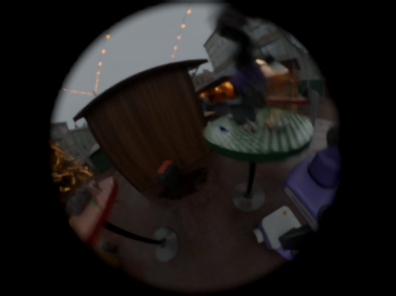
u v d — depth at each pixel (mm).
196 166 1916
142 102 1215
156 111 1377
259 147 243
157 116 1415
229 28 53
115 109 1030
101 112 911
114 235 717
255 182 1052
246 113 386
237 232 614
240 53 90
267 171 1094
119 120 1125
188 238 705
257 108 222
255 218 658
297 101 570
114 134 1148
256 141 276
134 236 424
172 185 1422
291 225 292
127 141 1302
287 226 309
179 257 502
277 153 199
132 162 1451
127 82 963
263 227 425
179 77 1313
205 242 623
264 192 862
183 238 714
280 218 399
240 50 84
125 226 916
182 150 1853
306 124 207
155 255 512
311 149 836
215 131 500
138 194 1647
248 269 236
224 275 255
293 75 1907
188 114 1649
